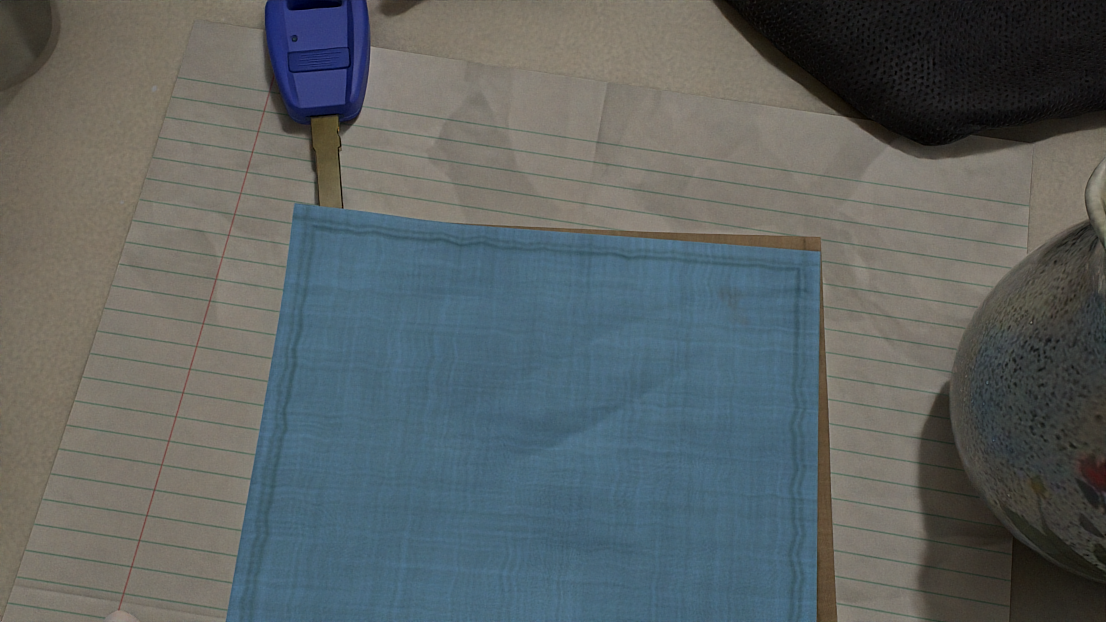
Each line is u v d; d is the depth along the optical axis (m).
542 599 0.485
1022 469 0.440
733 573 0.489
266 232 0.538
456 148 0.553
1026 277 0.446
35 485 0.502
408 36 0.573
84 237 0.538
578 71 0.567
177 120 0.556
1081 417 0.415
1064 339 0.417
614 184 0.547
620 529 0.494
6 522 0.497
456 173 0.549
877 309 0.529
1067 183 0.550
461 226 0.537
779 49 0.564
